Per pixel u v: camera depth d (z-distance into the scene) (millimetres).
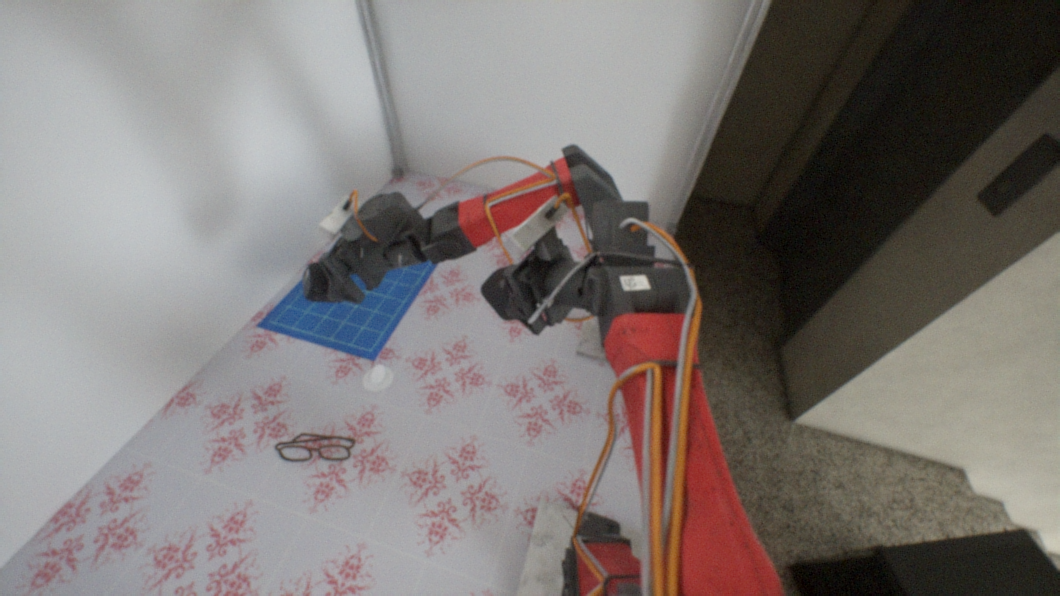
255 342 831
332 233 559
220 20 664
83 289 571
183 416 716
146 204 623
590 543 460
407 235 571
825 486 1471
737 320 2011
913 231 1251
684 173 1055
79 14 500
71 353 575
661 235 348
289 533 600
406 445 699
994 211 997
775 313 2056
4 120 461
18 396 530
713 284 2183
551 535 601
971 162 1104
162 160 630
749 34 786
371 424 722
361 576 568
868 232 1568
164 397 725
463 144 1186
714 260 2323
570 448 708
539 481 668
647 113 972
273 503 627
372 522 615
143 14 563
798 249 2170
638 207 366
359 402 750
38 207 506
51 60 486
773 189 2447
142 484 637
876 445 1590
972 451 1449
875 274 1372
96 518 602
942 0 1481
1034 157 932
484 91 1048
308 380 776
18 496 555
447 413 743
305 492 640
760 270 2281
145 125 597
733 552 208
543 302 448
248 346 823
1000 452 1409
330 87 936
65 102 507
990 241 994
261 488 641
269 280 896
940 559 951
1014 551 970
